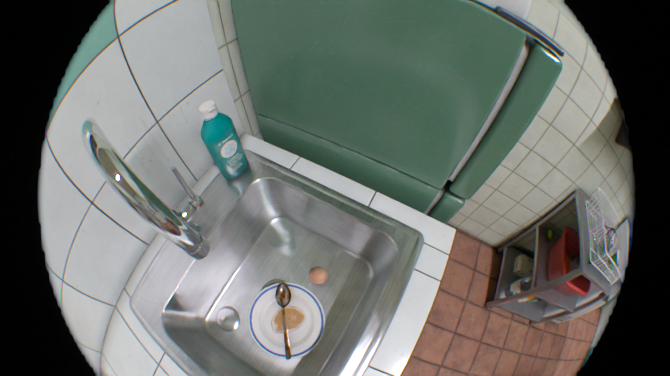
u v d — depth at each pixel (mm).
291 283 534
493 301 997
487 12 158
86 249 229
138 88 257
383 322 358
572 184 628
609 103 252
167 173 400
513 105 228
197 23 287
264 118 538
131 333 293
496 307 1055
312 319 499
